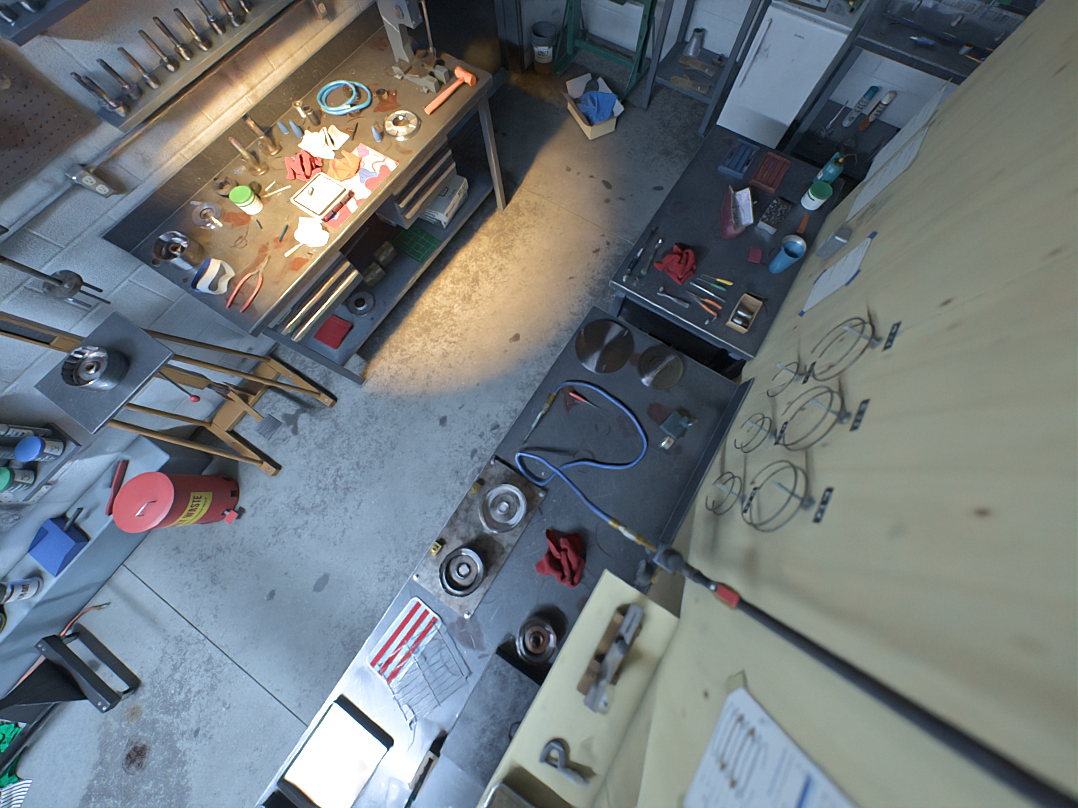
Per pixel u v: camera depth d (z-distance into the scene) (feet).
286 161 5.052
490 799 2.308
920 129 3.741
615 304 5.421
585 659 2.604
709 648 2.177
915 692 1.138
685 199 5.181
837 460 2.072
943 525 1.342
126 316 5.302
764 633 1.845
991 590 1.107
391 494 6.842
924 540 1.374
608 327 4.568
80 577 5.984
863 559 1.566
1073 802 0.683
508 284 8.091
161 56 4.161
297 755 3.388
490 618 3.719
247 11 4.561
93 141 4.195
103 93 3.895
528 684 3.407
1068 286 1.415
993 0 6.126
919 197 2.937
